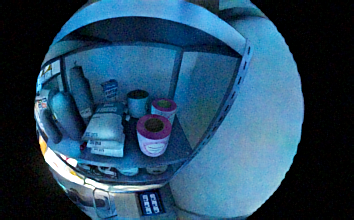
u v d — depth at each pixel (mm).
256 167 152
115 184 649
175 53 485
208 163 410
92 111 342
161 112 375
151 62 488
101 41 227
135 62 461
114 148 239
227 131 319
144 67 495
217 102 384
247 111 231
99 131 217
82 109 284
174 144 383
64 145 190
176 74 560
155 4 52
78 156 199
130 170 447
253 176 147
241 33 181
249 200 94
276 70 103
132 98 415
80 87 242
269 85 141
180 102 726
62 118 171
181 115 798
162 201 794
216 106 392
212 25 78
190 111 642
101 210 365
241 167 214
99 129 220
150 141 248
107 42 283
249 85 217
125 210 432
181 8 59
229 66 292
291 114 63
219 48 200
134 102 425
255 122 197
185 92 680
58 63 213
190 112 642
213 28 81
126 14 52
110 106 314
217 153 359
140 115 482
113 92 425
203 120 492
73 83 210
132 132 396
